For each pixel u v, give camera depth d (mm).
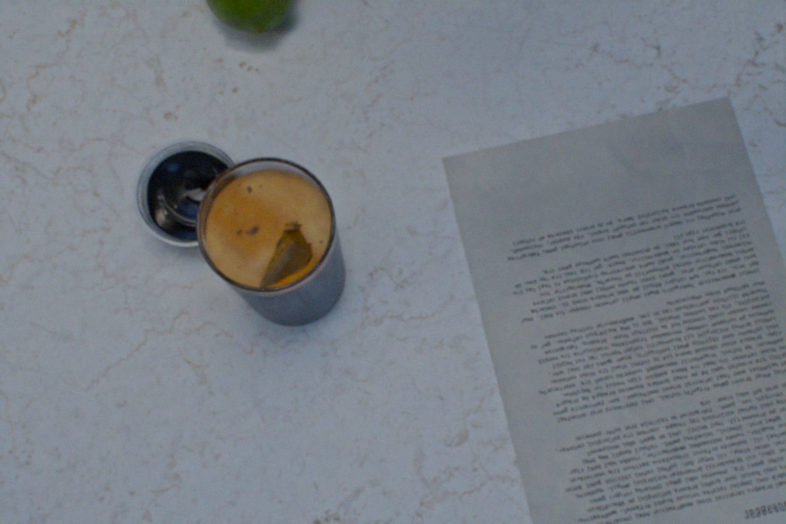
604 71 555
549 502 495
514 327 518
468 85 554
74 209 536
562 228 532
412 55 558
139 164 543
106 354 516
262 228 409
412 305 522
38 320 521
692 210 534
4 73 557
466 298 523
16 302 523
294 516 495
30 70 557
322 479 499
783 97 551
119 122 549
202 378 512
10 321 521
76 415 508
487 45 560
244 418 507
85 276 527
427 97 552
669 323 518
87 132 548
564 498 496
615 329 517
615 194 536
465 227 532
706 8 565
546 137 545
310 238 408
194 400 510
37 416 508
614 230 531
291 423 506
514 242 530
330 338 517
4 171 542
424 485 498
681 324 518
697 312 520
